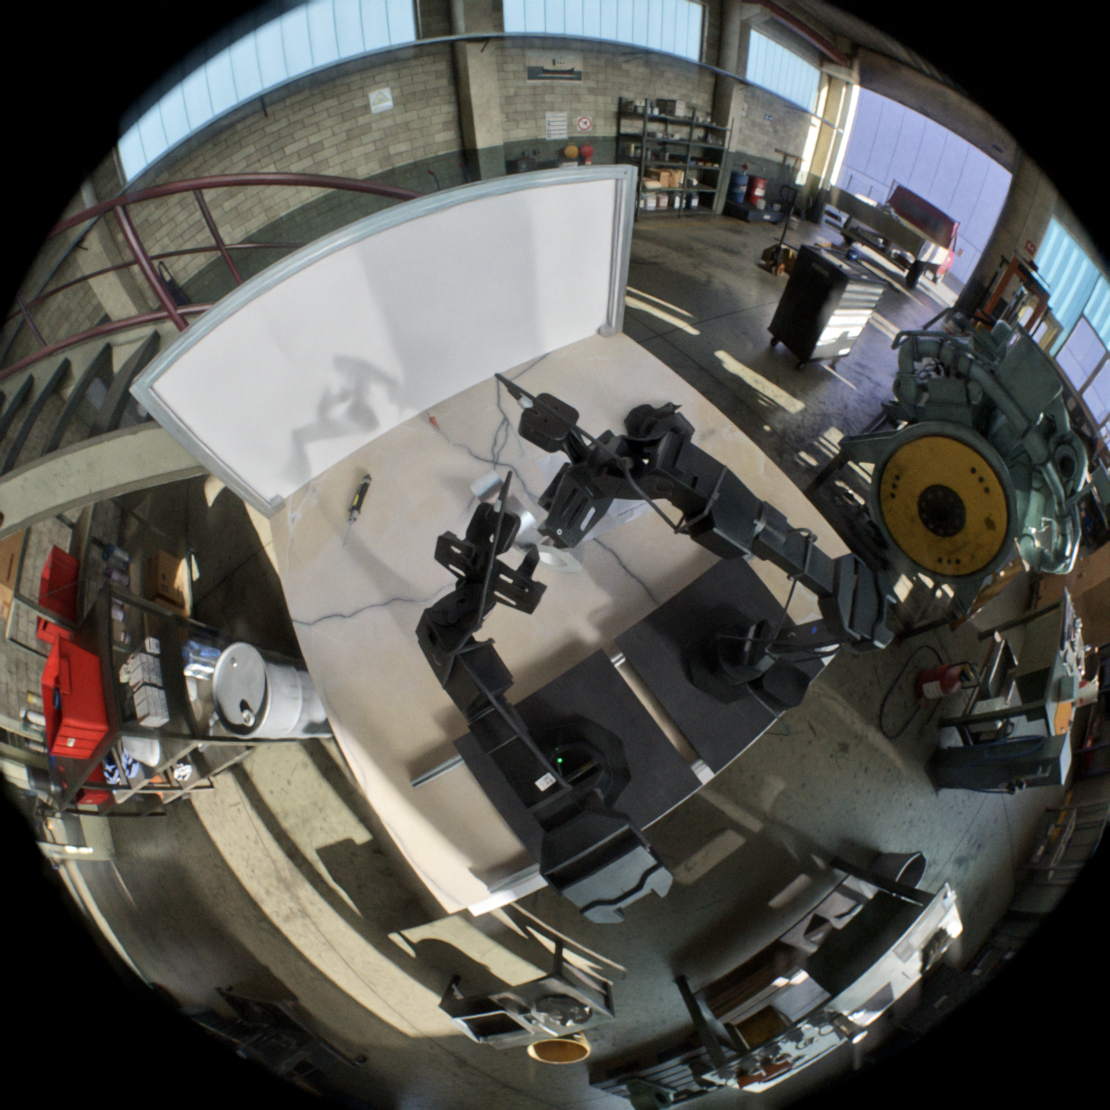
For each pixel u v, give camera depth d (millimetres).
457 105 1755
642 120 2611
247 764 1335
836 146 2984
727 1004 620
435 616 355
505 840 630
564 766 609
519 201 670
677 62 1624
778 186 4344
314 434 896
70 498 449
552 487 422
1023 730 1126
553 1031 596
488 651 337
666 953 994
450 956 980
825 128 2714
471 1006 664
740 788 1360
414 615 836
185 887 771
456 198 568
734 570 845
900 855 924
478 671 317
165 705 828
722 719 708
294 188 1703
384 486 985
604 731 700
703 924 1060
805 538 347
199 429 607
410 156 2120
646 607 841
